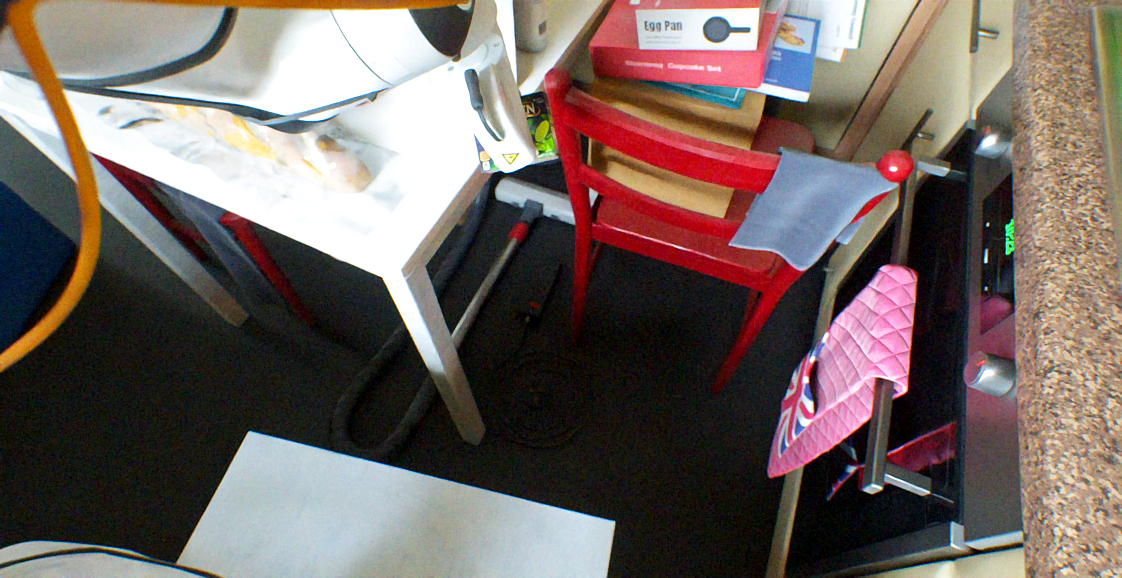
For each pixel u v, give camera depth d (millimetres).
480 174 773
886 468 569
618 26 885
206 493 1229
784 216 764
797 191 718
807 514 875
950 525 508
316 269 1552
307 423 1313
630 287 1512
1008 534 438
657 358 1398
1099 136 538
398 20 343
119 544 1178
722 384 1306
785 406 914
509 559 618
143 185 1290
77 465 1267
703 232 884
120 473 1256
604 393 1349
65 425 1317
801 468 1001
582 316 1326
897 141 1119
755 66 789
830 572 719
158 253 1182
